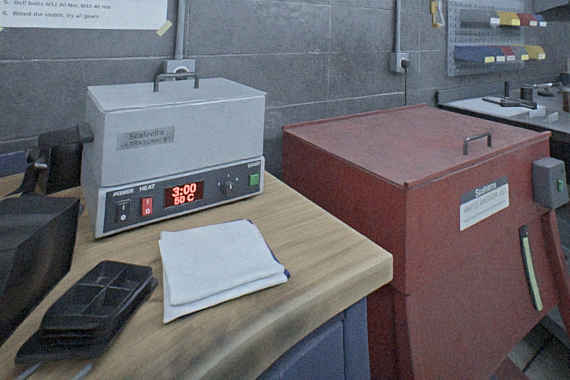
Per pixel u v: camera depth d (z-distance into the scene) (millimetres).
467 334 963
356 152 1034
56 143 798
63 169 797
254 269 536
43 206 542
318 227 688
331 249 620
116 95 734
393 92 1703
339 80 1511
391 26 1710
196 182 704
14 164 872
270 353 470
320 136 1166
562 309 1244
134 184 644
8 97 886
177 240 615
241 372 448
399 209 829
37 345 458
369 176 907
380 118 1420
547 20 2749
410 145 1112
